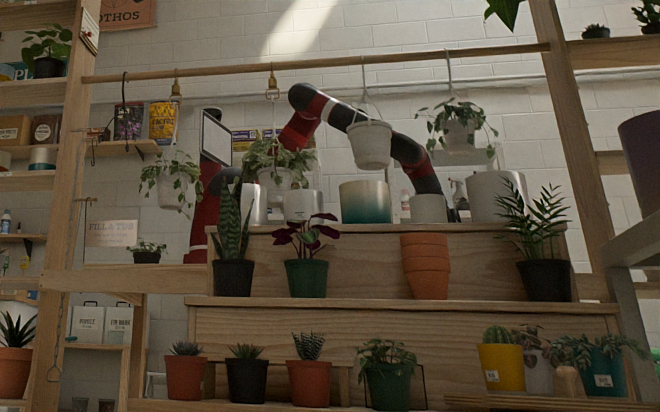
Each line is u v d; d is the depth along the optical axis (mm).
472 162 4373
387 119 4829
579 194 1874
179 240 4828
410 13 5158
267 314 1408
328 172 4768
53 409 1999
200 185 2197
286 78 5185
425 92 4846
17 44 6031
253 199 1633
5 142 5292
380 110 4873
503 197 1466
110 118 5434
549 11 2008
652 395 1331
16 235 4977
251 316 1414
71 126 2298
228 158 2452
